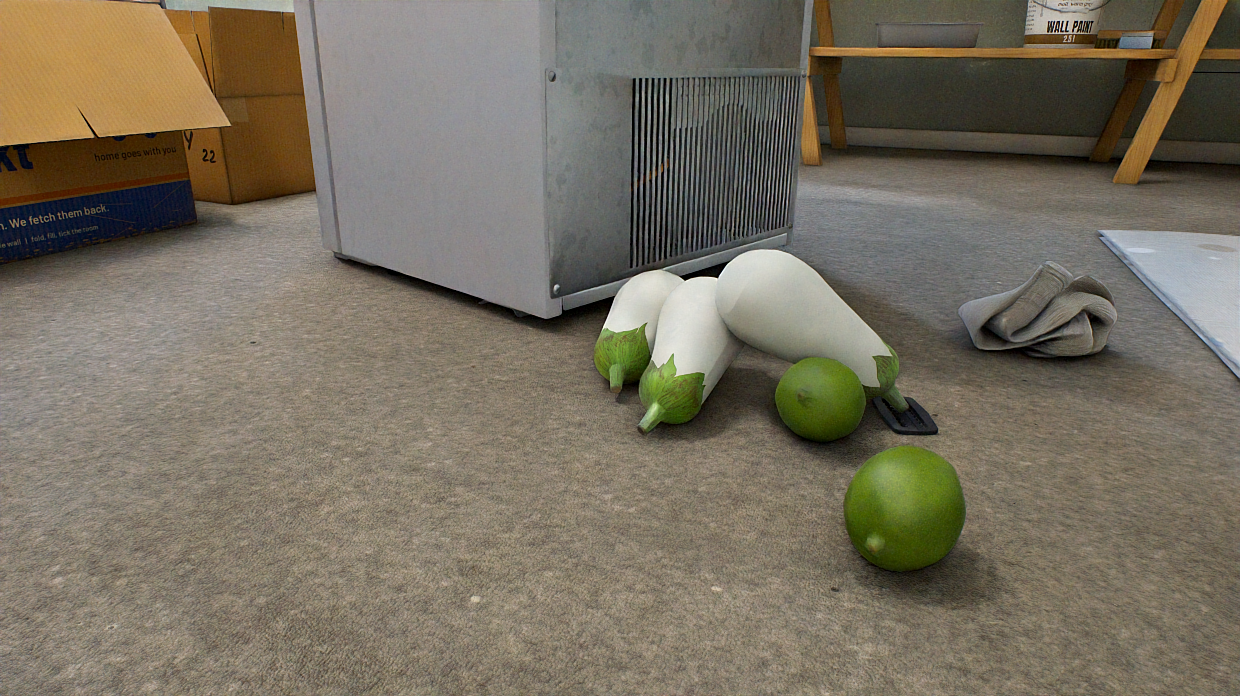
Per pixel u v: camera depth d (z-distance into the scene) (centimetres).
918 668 35.9
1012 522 47.4
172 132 122.6
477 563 43.0
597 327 81.1
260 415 60.4
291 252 110.8
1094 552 44.6
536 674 35.3
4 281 95.2
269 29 144.7
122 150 115.5
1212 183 186.1
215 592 40.4
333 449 55.3
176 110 112.2
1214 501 49.9
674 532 46.0
